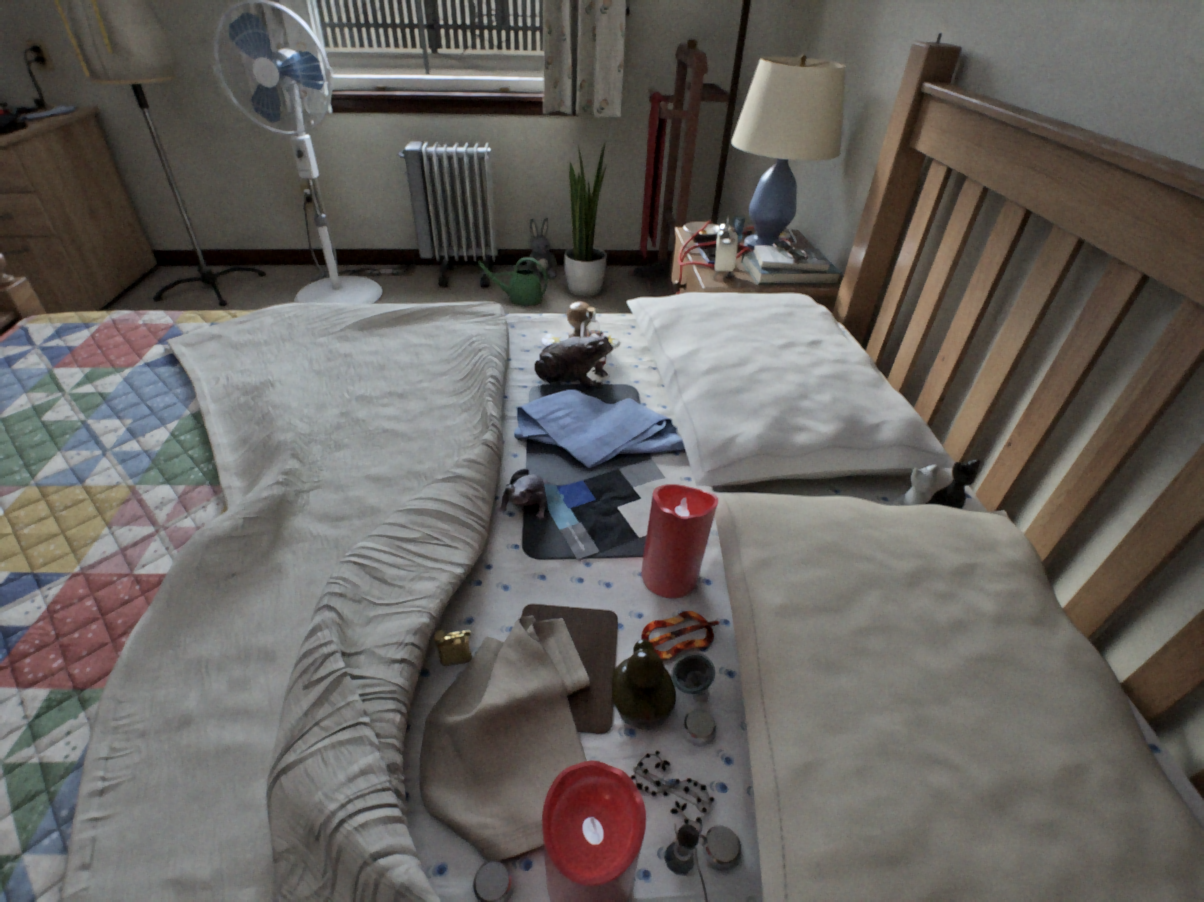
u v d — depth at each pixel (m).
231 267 3.040
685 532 0.713
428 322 1.349
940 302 1.156
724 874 0.562
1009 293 1.043
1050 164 0.862
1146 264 0.720
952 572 0.694
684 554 0.743
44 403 1.091
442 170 2.844
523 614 0.780
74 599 0.764
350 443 1.011
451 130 2.735
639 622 0.779
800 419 0.953
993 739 0.540
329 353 1.236
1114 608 0.778
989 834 0.483
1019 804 0.499
